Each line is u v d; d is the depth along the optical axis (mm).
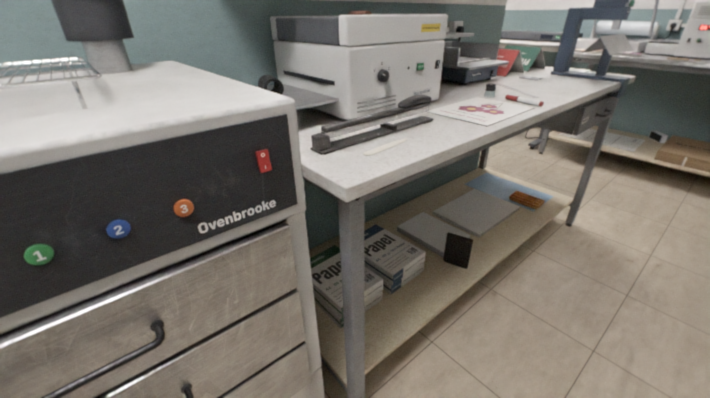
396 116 845
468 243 1382
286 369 696
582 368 1221
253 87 565
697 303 1486
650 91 2919
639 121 3048
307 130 872
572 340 1328
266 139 478
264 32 1117
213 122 424
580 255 1798
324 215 1624
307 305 694
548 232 1992
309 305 699
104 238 388
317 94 948
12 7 732
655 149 2705
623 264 1728
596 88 1341
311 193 1518
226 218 482
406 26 907
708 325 1378
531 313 1453
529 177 2667
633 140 2893
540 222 1766
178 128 399
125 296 422
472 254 1537
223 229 486
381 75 894
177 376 520
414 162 680
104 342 425
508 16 3628
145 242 420
